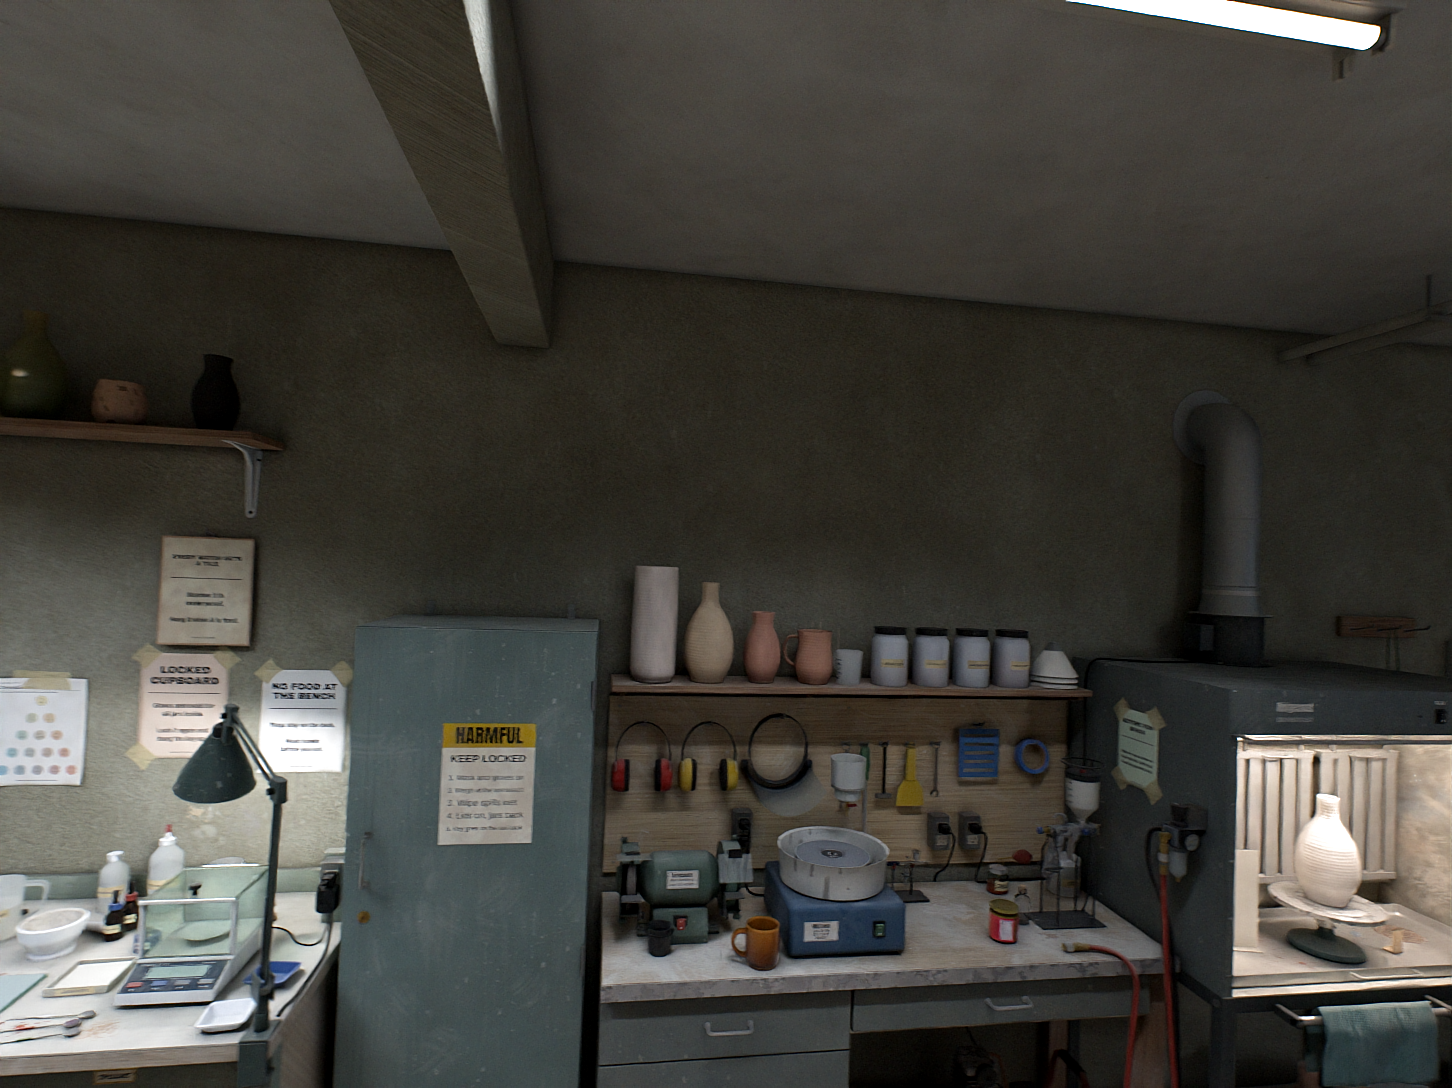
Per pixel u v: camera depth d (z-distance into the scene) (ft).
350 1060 5.651
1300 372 8.544
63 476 6.579
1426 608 8.760
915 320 7.832
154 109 4.987
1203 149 4.997
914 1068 7.708
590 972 7.217
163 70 4.572
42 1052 4.542
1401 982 6.248
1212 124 4.721
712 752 7.379
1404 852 7.614
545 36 4.146
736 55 4.242
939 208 5.940
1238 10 3.427
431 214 6.378
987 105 4.611
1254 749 7.635
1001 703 7.861
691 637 6.899
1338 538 8.589
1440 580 8.796
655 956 6.013
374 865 5.698
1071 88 4.422
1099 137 4.904
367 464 6.971
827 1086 5.917
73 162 5.729
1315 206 5.695
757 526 7.537
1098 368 8.151
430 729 5.775
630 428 7.354
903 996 6.025
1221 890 5.975
